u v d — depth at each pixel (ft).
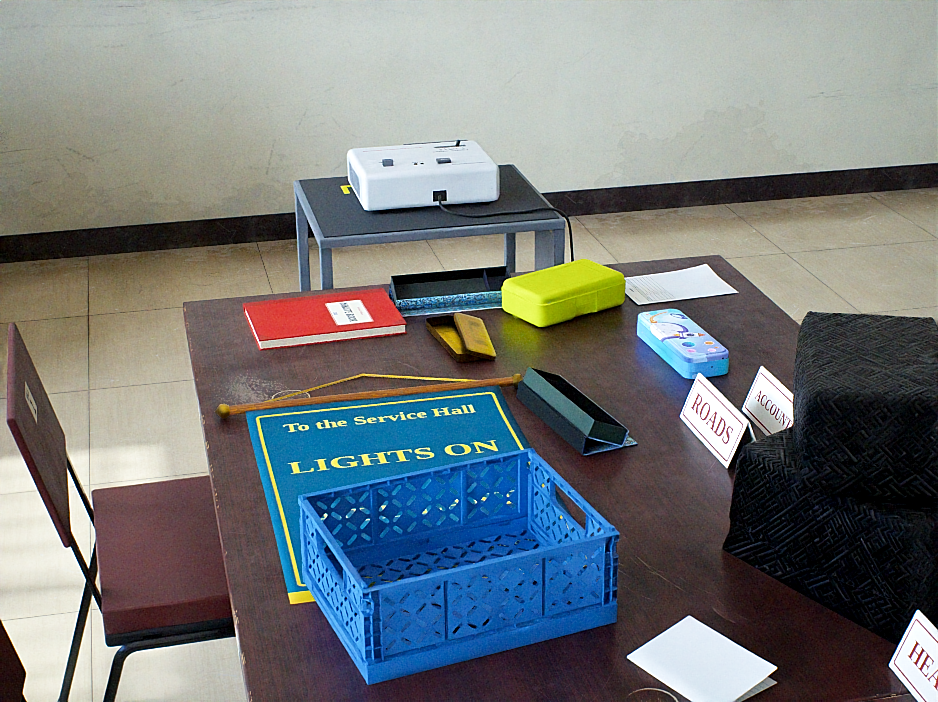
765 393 8.068
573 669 6.071
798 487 6.434
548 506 7.290
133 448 13.448
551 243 11.146
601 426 7.758
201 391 8.547
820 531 6.380
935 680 5.775
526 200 11.136
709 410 7.909
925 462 6.133
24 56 17.130
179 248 18.336
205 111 17.817
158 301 16.730
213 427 8.123
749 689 5.864
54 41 17.143
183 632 8.247
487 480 6.875
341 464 7.710
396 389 8.391
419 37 18.054
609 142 19.078
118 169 17.842
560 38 18.439
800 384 6.444
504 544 6.909
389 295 9.801
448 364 8.858
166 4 17.267
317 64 17.904
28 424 7.968
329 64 17.936
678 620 6.384
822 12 19.061
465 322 9.236
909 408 6.058
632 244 18.303
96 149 17.699
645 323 9.073
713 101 19.183
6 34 16.998
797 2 18.939
